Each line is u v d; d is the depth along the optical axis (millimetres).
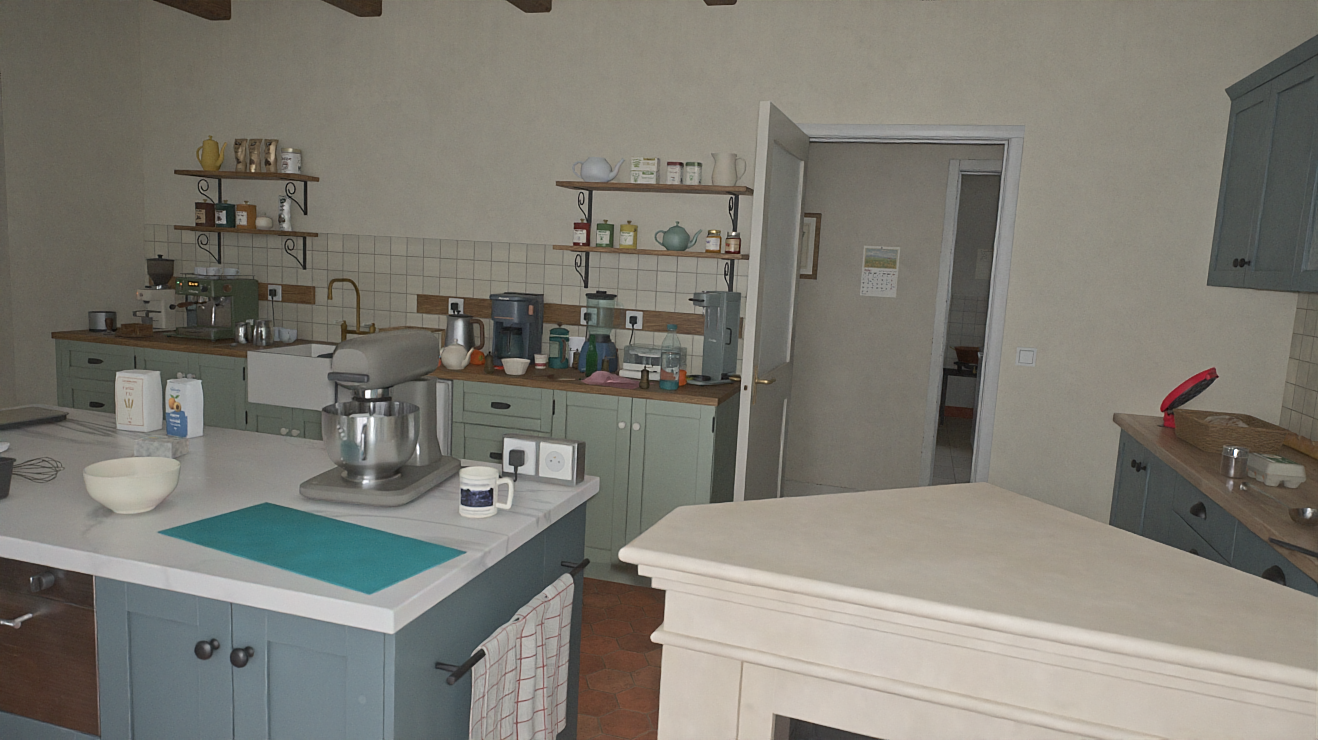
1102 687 1198
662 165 4144
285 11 4643
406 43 4459
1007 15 3646
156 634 1529
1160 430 3305
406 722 1432
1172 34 3482
